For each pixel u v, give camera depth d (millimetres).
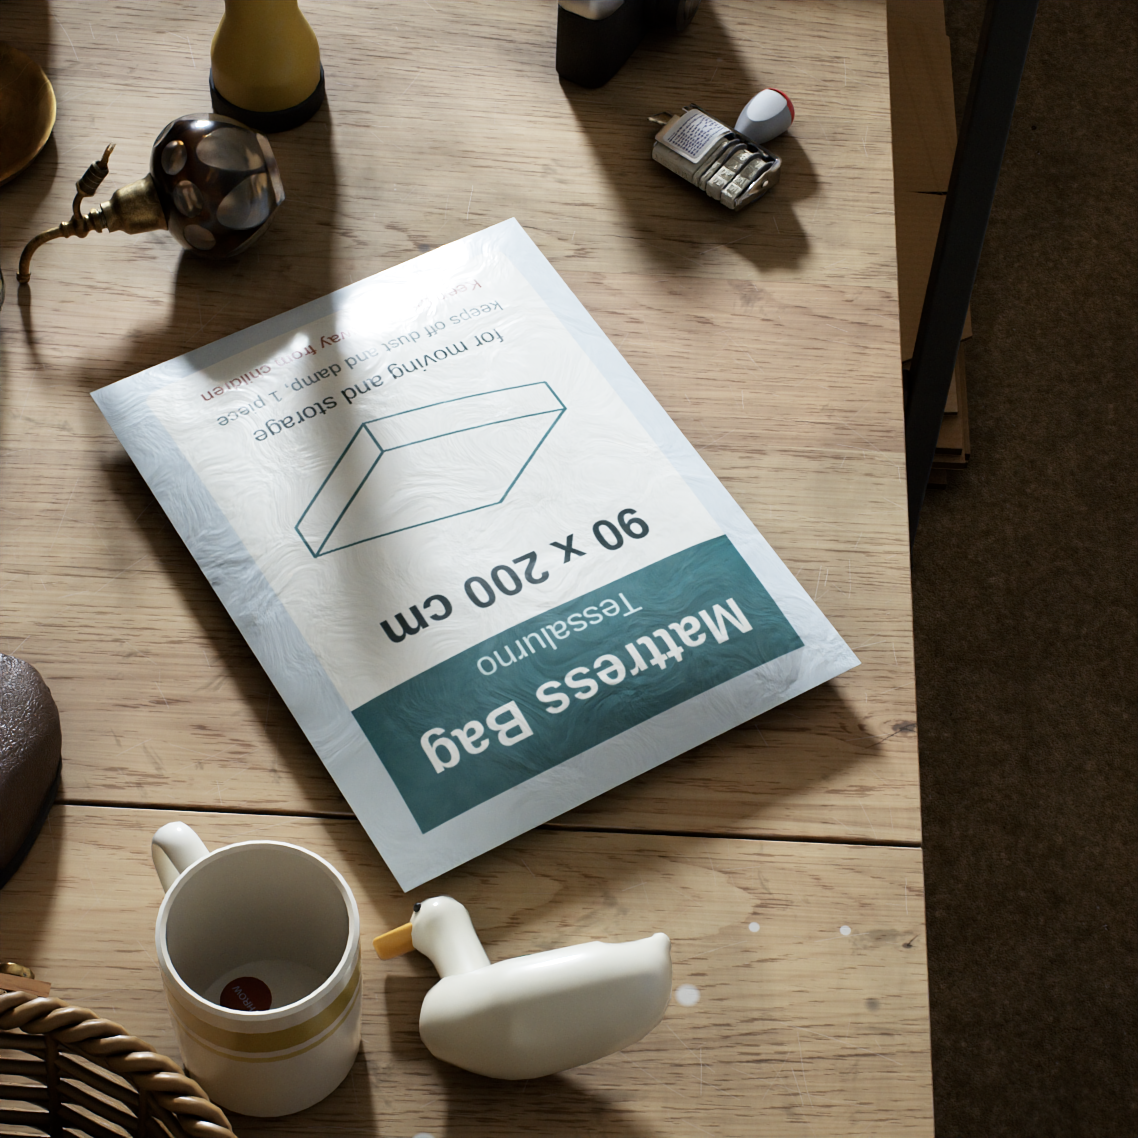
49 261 1392
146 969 1158
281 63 1421
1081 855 2042
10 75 1461
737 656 1236
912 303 2256
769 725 1243
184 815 1203
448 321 1340
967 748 2094
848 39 1513
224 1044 1060
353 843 1198
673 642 1234
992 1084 1928
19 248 1396
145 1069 966
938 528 2219
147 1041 1138
